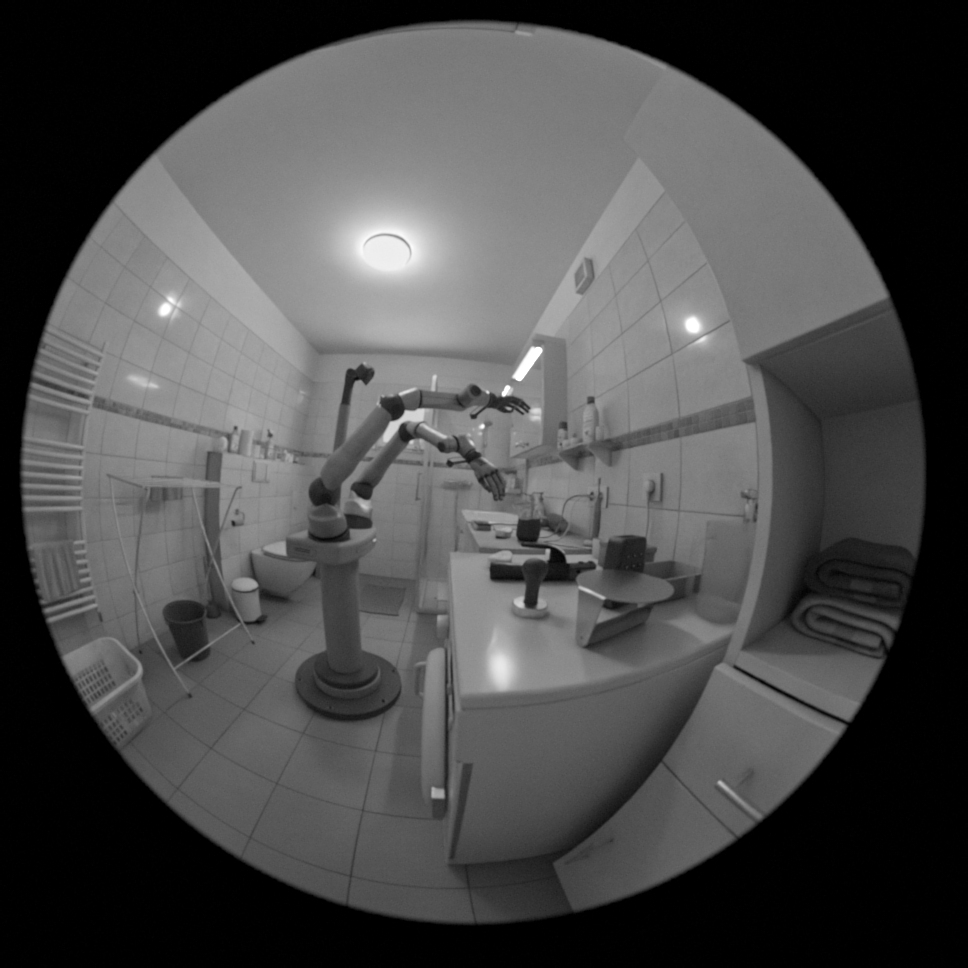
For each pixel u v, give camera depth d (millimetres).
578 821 198
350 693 872
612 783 208
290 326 2035
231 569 1346
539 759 202
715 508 482
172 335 756
